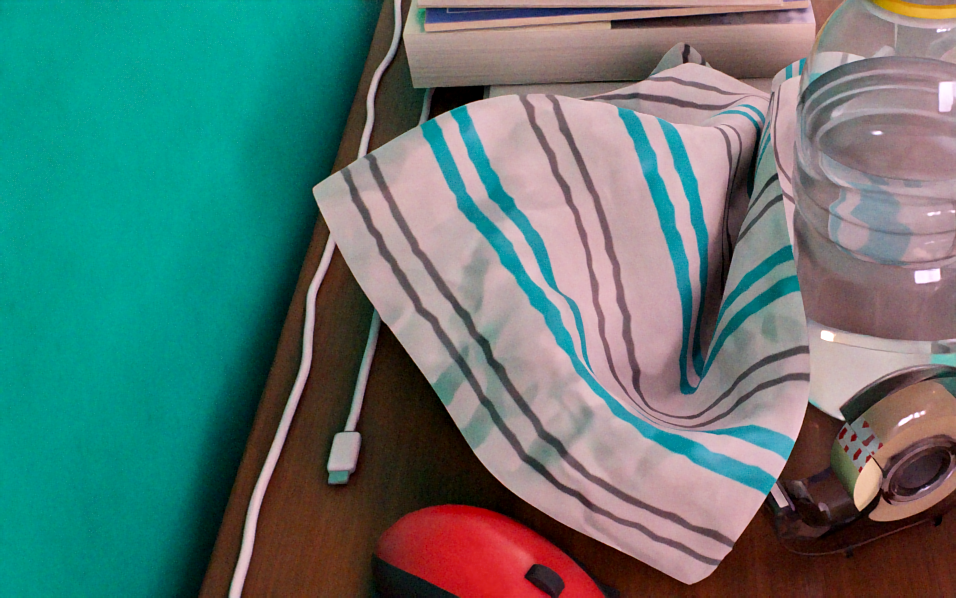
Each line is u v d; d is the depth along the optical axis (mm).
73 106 430
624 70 698
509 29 679
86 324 434
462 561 427
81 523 425
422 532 438
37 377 399
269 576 466
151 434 484
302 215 695
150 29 497
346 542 477
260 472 504
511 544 433
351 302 583
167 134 510
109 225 454
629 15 683
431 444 515
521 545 435
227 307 571
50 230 411
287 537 479
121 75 469
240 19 604
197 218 539
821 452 509
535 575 424
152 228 492
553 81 701
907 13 404
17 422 386
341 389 540
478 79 698
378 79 729
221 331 563
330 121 761
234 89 592
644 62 695
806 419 523
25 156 397
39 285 402
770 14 689
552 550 440
